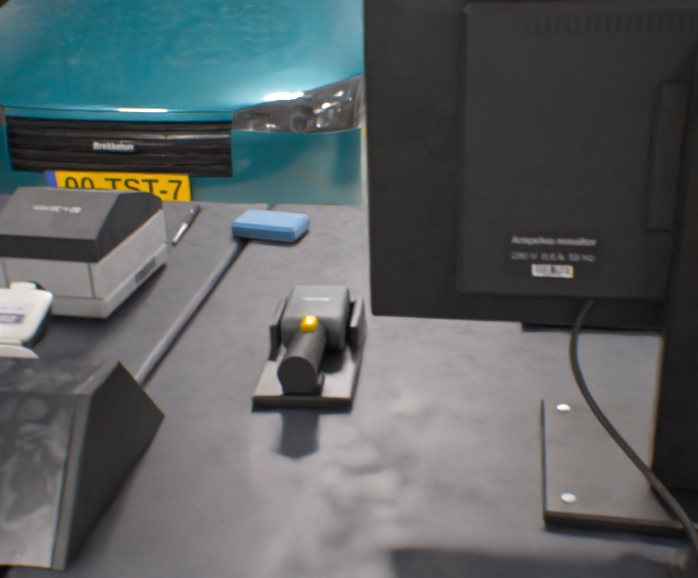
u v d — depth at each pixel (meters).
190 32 3.720
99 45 3.672
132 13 3.918
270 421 0.941
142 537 0.790
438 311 0.841
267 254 1.331
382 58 0.760
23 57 3.651
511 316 0.831
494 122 0.739
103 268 1.133
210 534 0.790
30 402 0.795
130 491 0.847
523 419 0.929
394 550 0.764
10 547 0.770
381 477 0.851
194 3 3.972
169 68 3.487
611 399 0.958
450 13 0.738
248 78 3.416
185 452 0.898
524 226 0.769
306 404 0.959
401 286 0.837
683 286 0.730
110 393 0.823
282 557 0.761
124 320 1.157
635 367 1.014
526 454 0.877
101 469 0.813
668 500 0.750
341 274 1.260
